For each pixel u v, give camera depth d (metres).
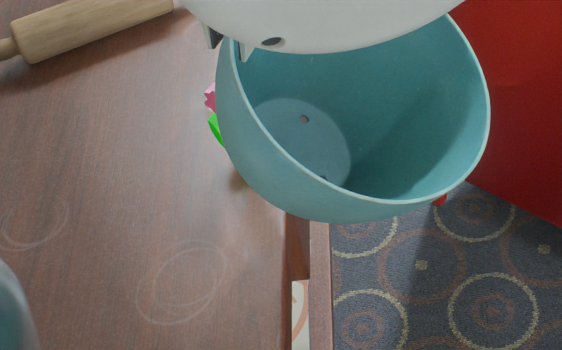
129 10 0.806
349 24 0.232
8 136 0.736
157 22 0.835
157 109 0.753
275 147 0.490
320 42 0.233
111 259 0.645
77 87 0.775
